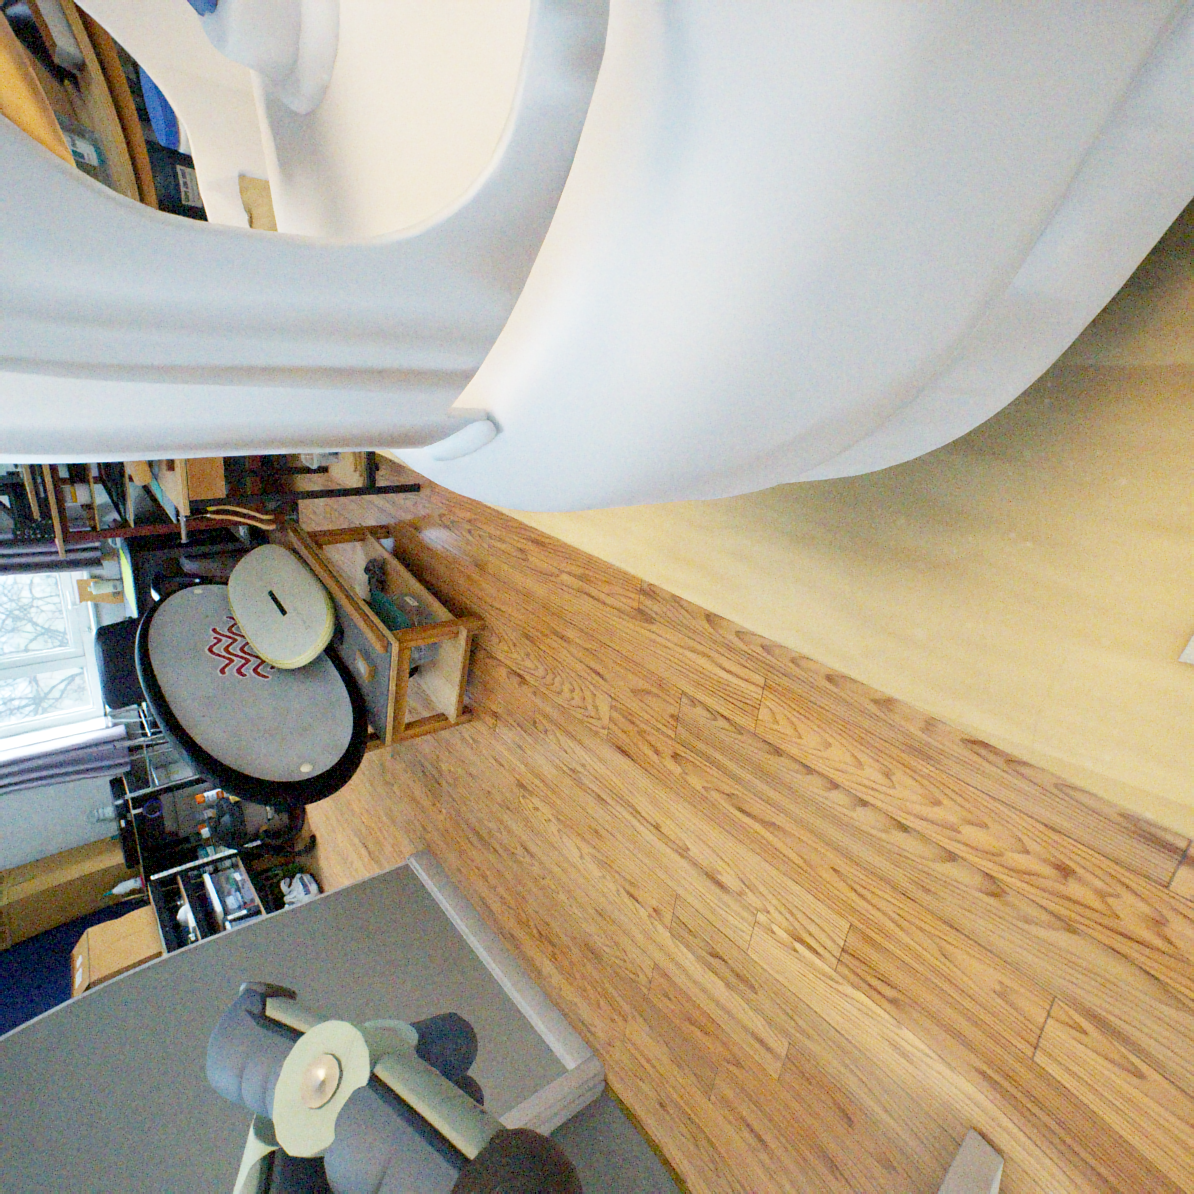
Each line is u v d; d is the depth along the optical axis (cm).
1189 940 96.5
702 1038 178.0
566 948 223.1
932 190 10.5
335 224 13.9
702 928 171.8
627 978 199.7
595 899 206.0
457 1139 8.4
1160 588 22.1
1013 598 25.7
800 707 139.4
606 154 9.5
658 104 9.0
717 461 14.4
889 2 8.5
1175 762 22.6
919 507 27.9
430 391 11.3
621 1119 214.2
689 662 161.2
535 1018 230.5
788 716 142.0
